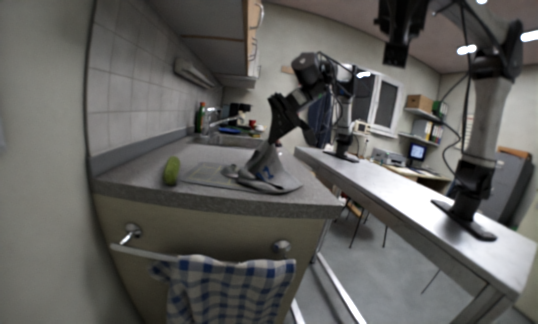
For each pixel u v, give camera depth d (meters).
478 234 0.222
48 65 0.157
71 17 0.165
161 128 0.653
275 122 0.438
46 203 0.187
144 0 0.323
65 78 0.197
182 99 0.830
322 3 1.593
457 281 0.179
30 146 0.155
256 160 0.465
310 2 1.622
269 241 0.400
